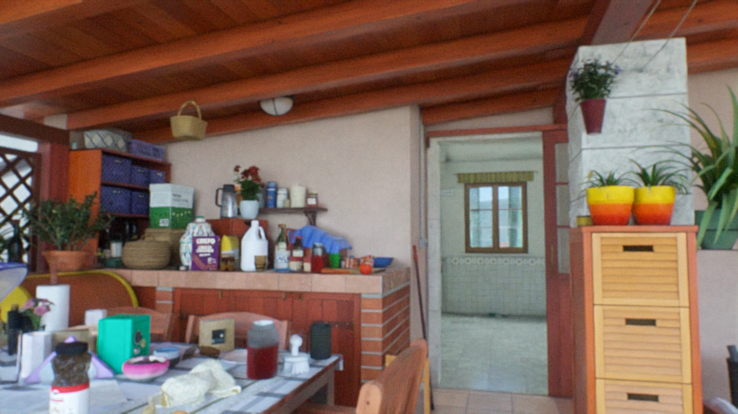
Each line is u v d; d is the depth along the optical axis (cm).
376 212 349.8
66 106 321.9
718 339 348.6
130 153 359.3
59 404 104.4
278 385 143.5
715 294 351.1
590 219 203.1
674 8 249.4
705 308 352.1
